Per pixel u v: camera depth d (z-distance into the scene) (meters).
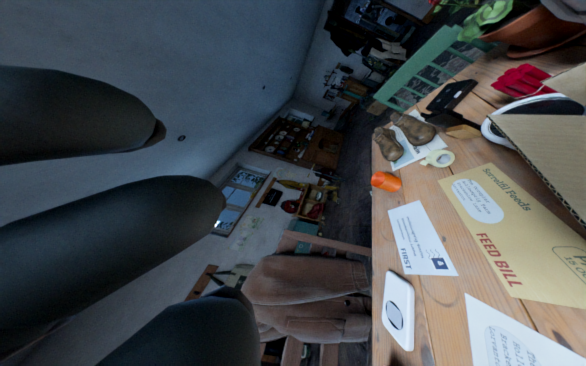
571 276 0.158
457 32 0.477
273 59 2.383
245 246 2.197
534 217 0.199
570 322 0.148
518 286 0.183
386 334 0.276
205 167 2.297
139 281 1.683
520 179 0.230
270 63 2.364
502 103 0.312
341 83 4.276
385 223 0.414
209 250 2.041
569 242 0.169
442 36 0.495
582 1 0.148
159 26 0.855
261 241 2.301
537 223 0.194
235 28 1.356
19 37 0.522
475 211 0.256
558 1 0.192
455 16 2.175
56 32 0.579
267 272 0.472
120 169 1.105
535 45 0.294
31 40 0.543
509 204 0.225
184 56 1.077
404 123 0.480
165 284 1.729
